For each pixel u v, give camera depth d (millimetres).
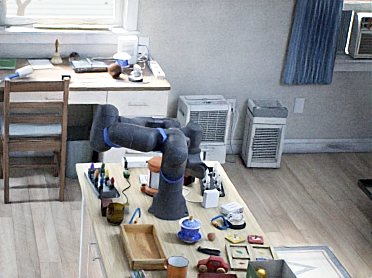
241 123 6334
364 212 5645
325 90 6305
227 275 3407
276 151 6216
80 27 5842
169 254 3578
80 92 5410
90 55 5948
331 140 6489
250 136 6092
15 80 5440
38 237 5158
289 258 5052
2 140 5379
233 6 5927
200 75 6122
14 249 5019
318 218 5540
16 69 5638
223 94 6212
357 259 5086
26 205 5527
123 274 3420
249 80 6190
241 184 5951
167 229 3773
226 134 6015
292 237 5295
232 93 6217
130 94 5461
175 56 6034
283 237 5290
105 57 5969
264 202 5714
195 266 3500
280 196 5807
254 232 3783
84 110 6124
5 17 5838
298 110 6343
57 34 5836
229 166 6216
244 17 5973
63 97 5235
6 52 5860
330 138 6489
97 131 3776
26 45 5857
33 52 5885
